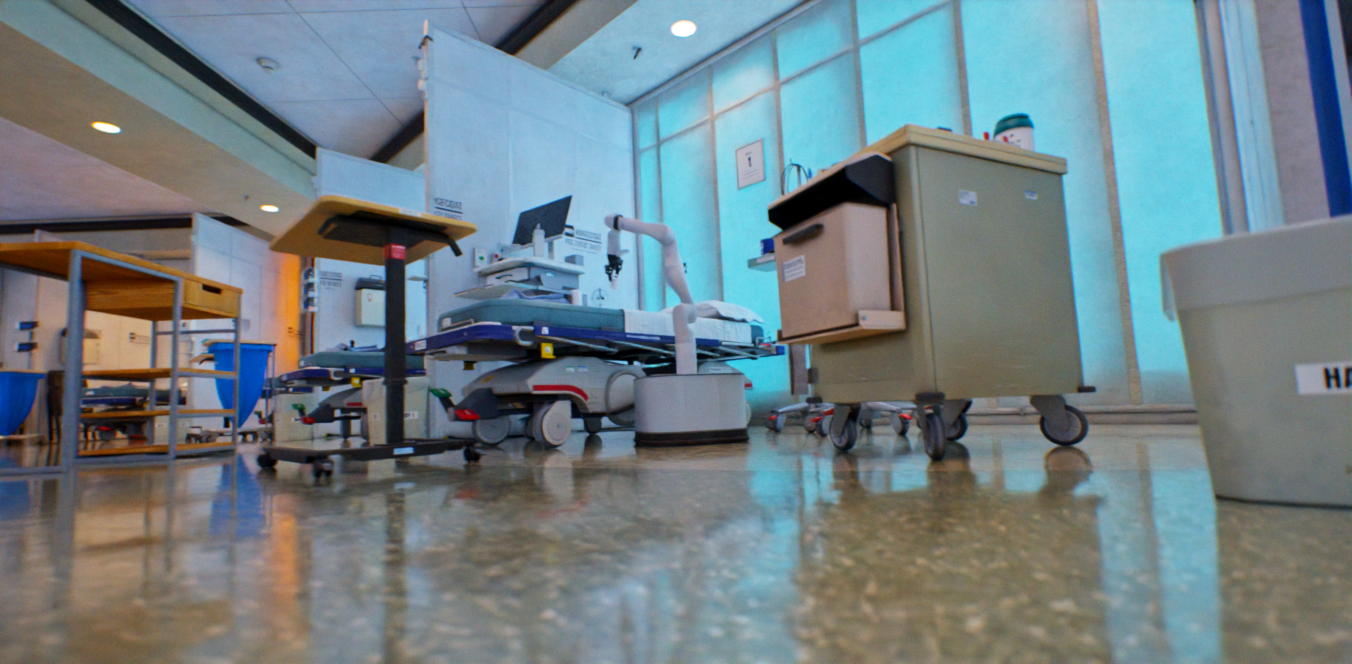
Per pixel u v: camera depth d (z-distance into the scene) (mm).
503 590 579
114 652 462
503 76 4156
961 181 1630
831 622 461
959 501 946
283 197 6877
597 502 1087
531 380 2509
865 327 1493
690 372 2640
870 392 1688
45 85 4440
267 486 1581
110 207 8421
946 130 1688
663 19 3980
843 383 1792
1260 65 1157
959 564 602
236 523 1026
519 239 3935
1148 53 2606
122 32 4376
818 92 3777
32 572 734
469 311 2547
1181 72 2526
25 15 3869
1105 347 2678
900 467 1414
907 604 494
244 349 5129
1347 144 1712
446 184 3773
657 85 4801
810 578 576
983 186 1667
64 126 5054
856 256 1528
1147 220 2588
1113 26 2698
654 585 575
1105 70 2714
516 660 416
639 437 2603
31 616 560
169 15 4522
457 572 651
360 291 5540
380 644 456
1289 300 815
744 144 4187
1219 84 2435
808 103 3826
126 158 5706
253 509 1180
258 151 6093
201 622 523
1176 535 679
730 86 4295
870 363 1686
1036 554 626
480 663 414
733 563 641
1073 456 1489
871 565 611
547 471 1661
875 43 3513
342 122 6275
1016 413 2905
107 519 1131
